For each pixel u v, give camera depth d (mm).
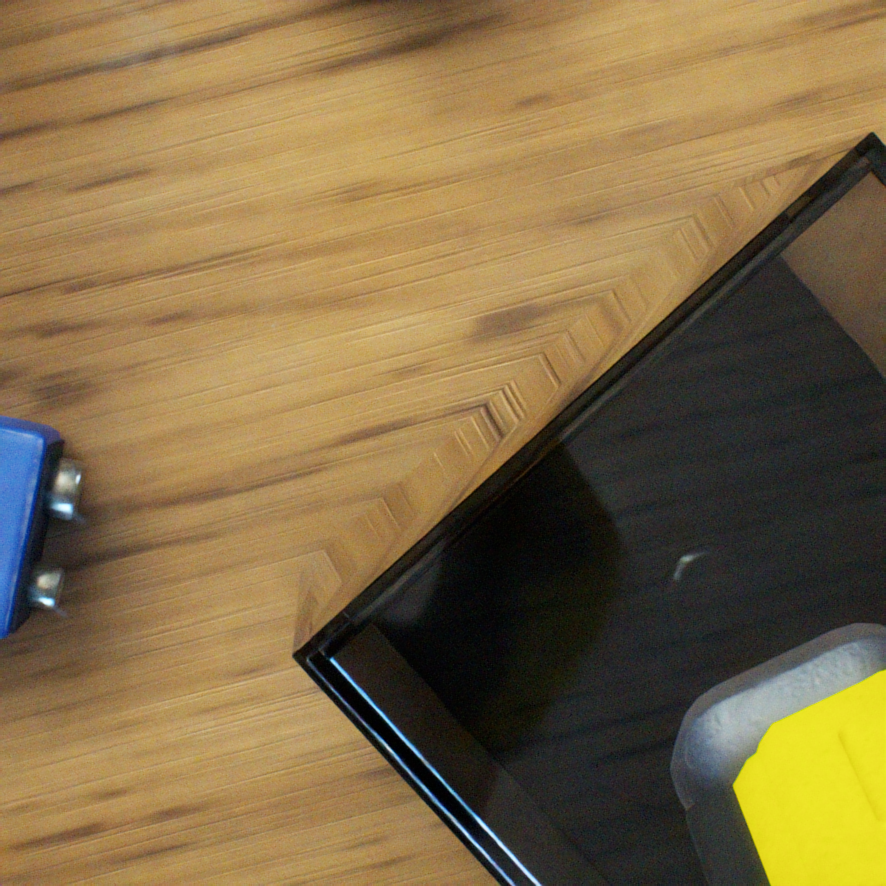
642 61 295
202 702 296
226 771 297
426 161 294
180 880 297
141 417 294
